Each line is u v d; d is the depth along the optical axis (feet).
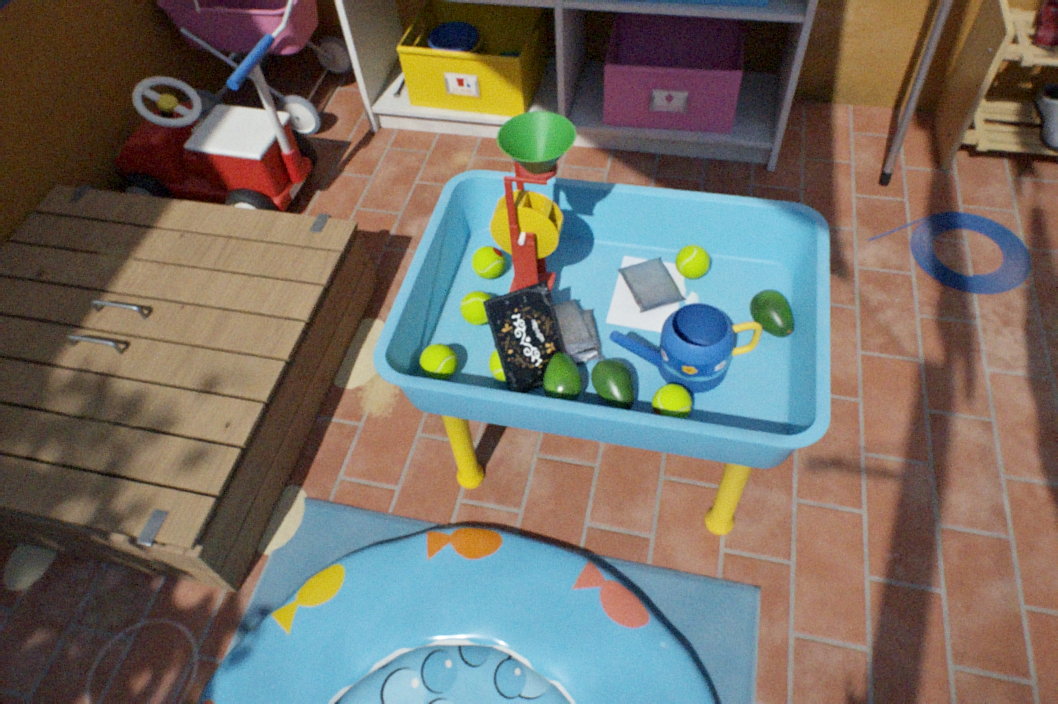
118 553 4.885
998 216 6.620
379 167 7.552
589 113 7.383
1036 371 5.649
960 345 5.832
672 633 4.589
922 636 4.580
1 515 4.758
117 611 4.990
